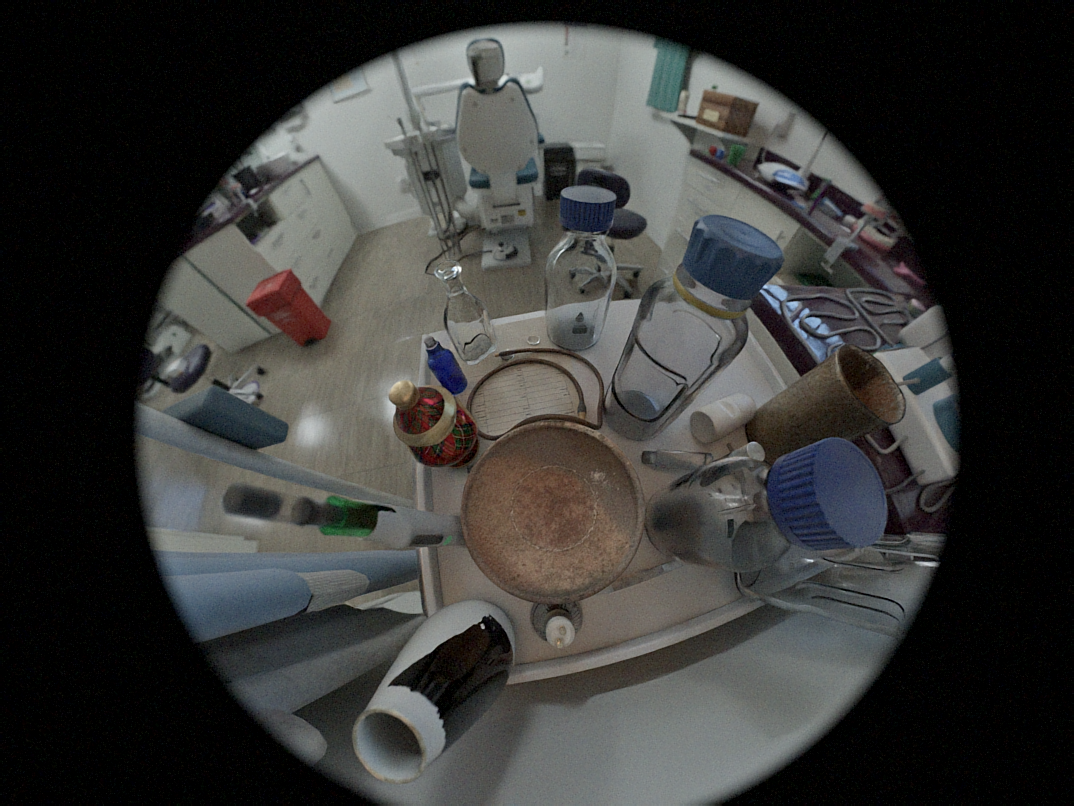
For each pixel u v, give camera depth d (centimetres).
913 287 39.8
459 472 27.4
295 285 125.8
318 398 135.2
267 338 166.1
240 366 154.9
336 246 193.0
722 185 77.7
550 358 33.4
